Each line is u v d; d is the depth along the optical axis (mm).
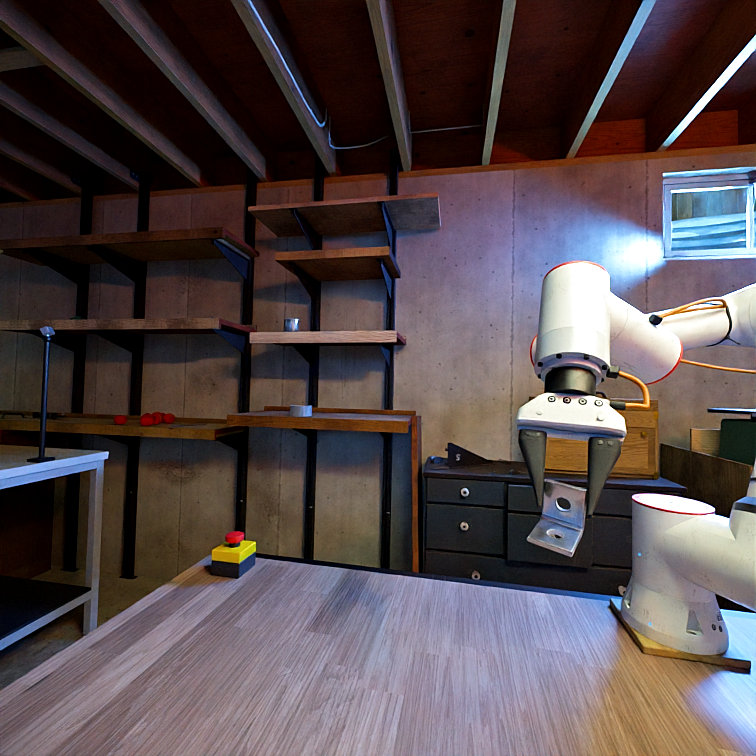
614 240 1867
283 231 2047
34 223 2487
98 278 2386
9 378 2481
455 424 1971
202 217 2271
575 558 1460
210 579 819
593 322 431
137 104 1787
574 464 1621
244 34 1541
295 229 2019
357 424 1641
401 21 1472
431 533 1601
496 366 1945
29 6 1330
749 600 527
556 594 795
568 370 420
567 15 1434
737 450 1379
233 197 2240
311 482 2051
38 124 1756
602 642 640
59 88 1836
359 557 2036
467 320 1978
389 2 1343
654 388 1814
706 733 472
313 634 644
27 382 2455
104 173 2529
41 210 2481
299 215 1846
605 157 1891
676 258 1861
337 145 2125
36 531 2240
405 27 1496
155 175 2432
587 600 769
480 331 1965
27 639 1690
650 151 1904
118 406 2329
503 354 1941
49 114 1793
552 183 1927
